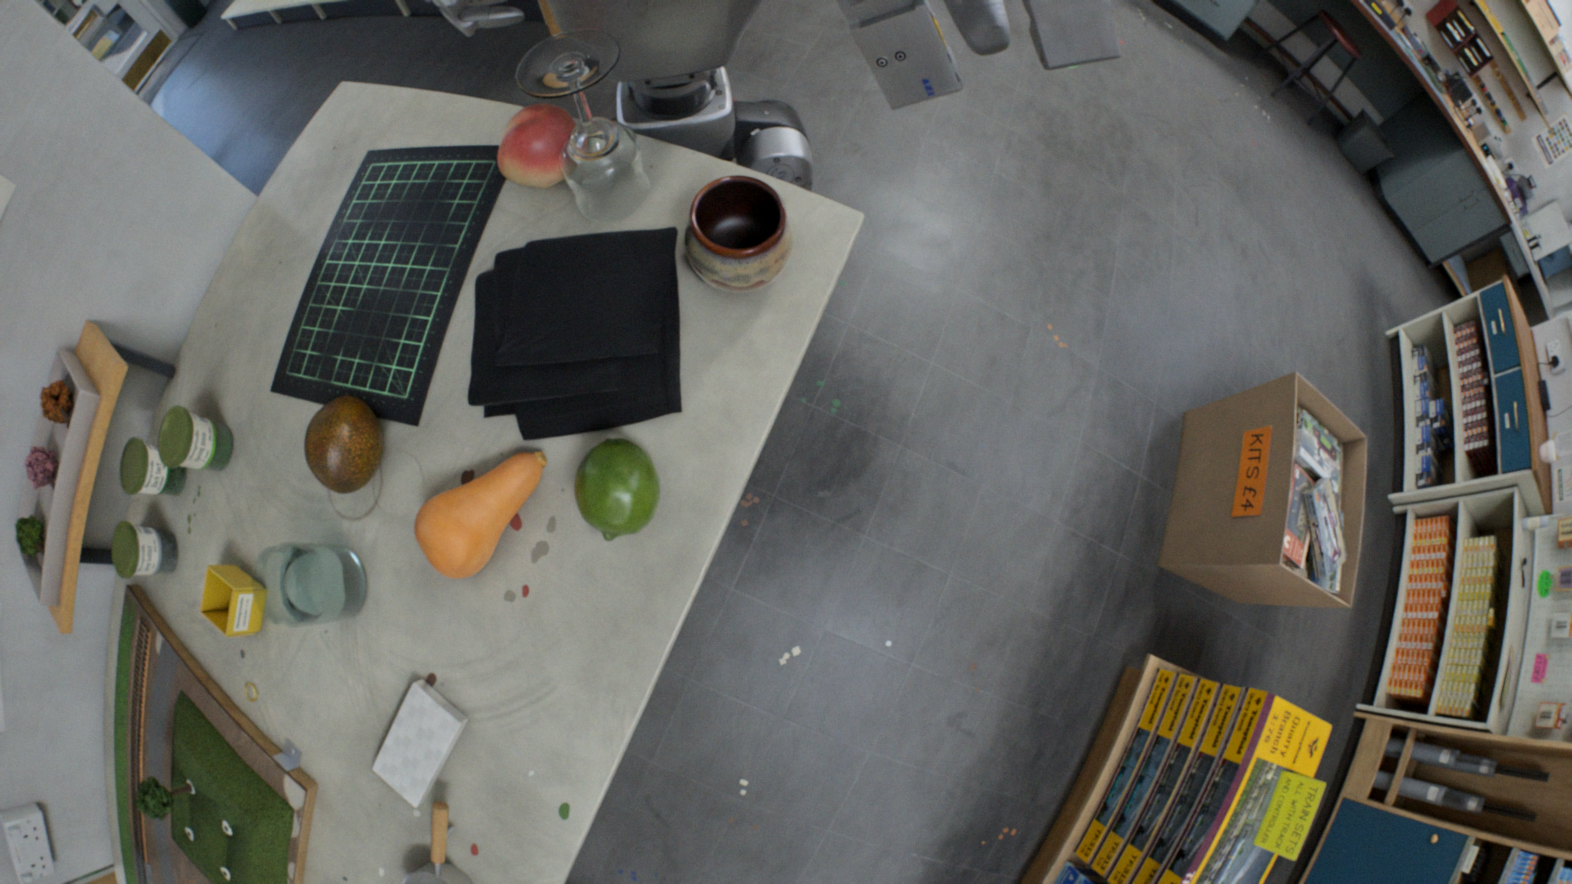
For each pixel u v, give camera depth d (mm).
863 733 1147
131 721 340
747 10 378
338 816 372
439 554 354
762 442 434
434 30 1486
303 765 378
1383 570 1193
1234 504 969
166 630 382
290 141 1415
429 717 378
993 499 1231
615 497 366
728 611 1188
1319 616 1173
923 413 1260
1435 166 967
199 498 417
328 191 474
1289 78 1396
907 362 1279
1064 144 1406
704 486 427
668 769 1130
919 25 129
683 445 431
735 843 1101
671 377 430
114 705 346
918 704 1157
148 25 1372
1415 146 1091
